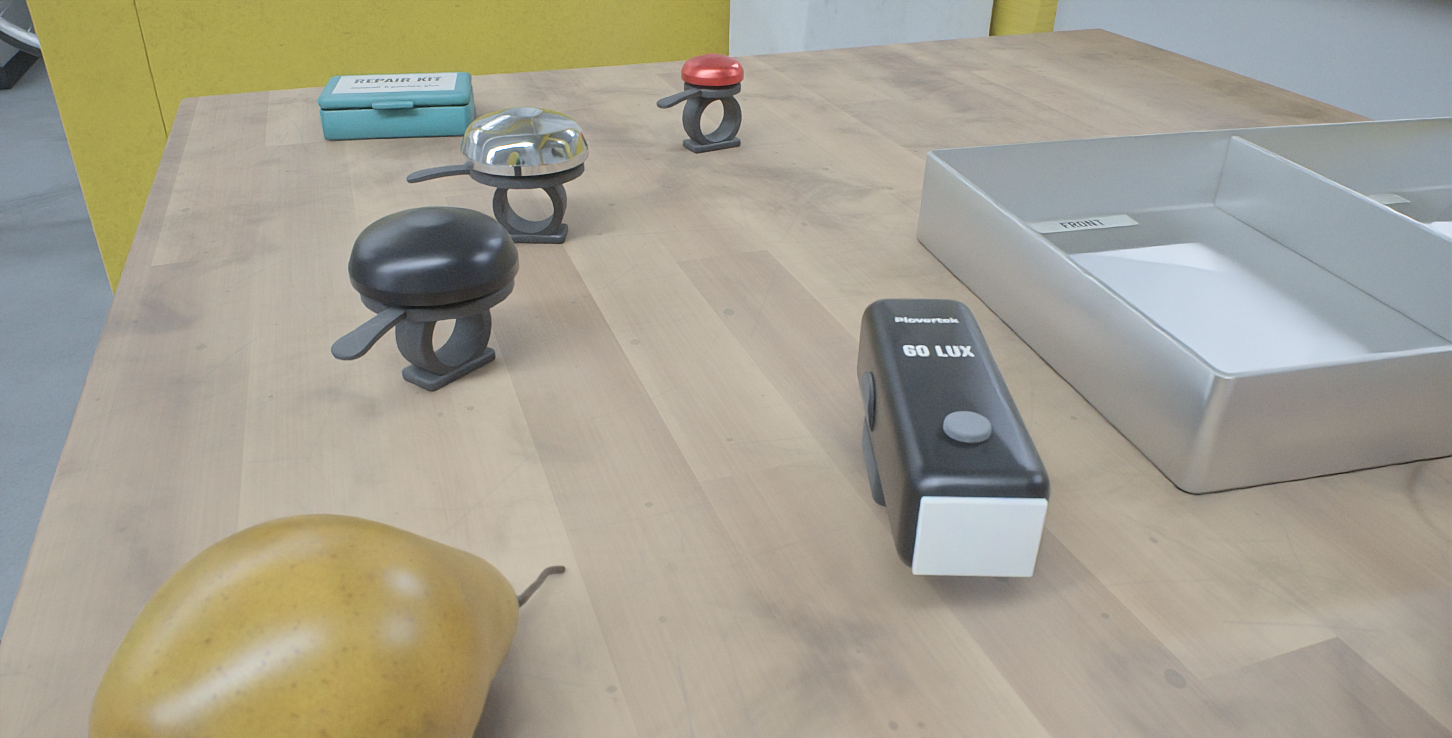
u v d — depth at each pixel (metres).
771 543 0.277
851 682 0.235
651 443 0.319
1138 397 0.313
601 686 0.234
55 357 2.001
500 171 0.419
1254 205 0.461
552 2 1.269
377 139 0.582
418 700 0.175
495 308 0.399
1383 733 0.223
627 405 0.338
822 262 0.440
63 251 2.446
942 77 0.710
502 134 0.419
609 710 0.228
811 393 0.346
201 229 0.466
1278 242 0.450
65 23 1.063
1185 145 0.468
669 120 0.620
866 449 0.305
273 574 0.174
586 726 0.224
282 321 0.388
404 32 1.212
